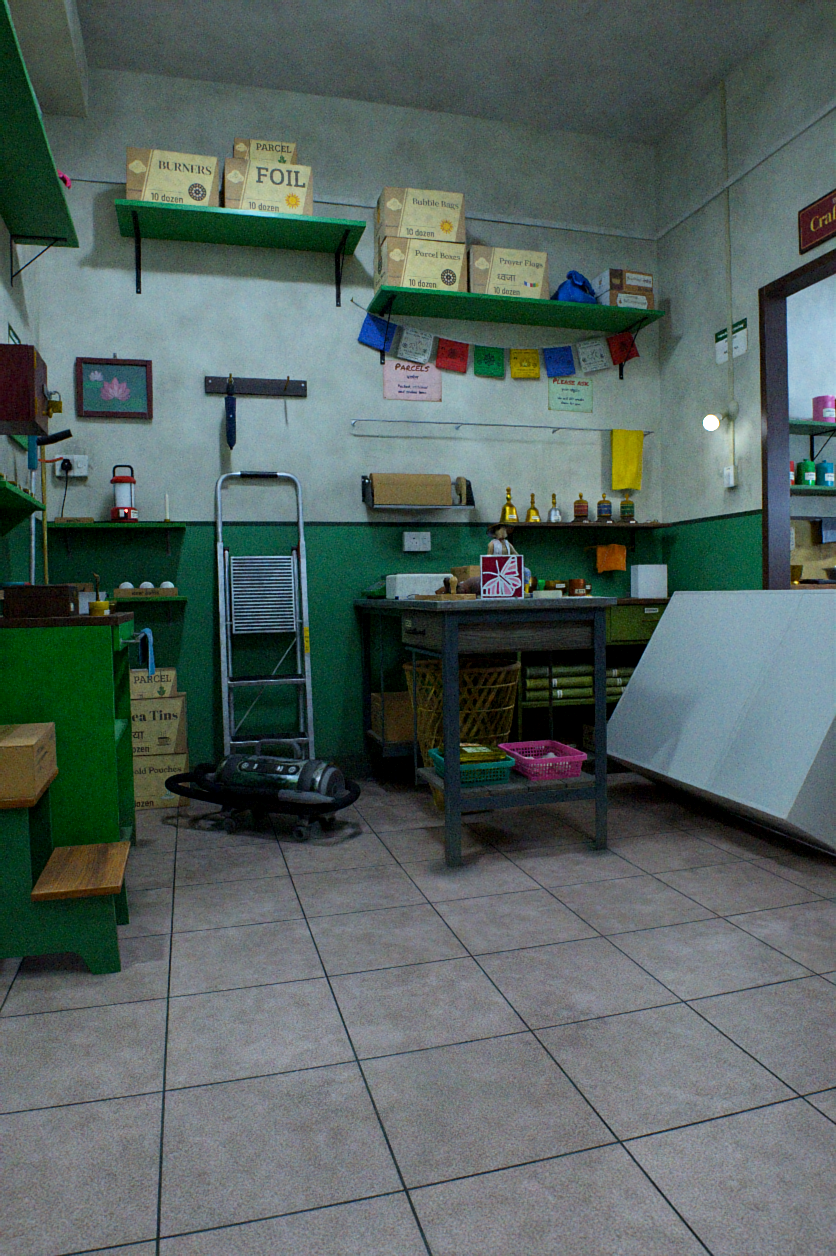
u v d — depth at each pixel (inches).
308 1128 49.11
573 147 152.20
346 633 143.66
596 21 120.71
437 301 137.62
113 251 131.00
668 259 153.96
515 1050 57.44
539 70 132.97
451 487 147.94
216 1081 54.14
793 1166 44.32
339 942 76.41
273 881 93.21
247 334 137.28
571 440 154.01
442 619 96.69
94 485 131.59
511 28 122.33
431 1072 54.95
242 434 137.66
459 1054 57.10
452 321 146.92
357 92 138.48
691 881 90.24
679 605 132.02
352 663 144.13
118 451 132.40
